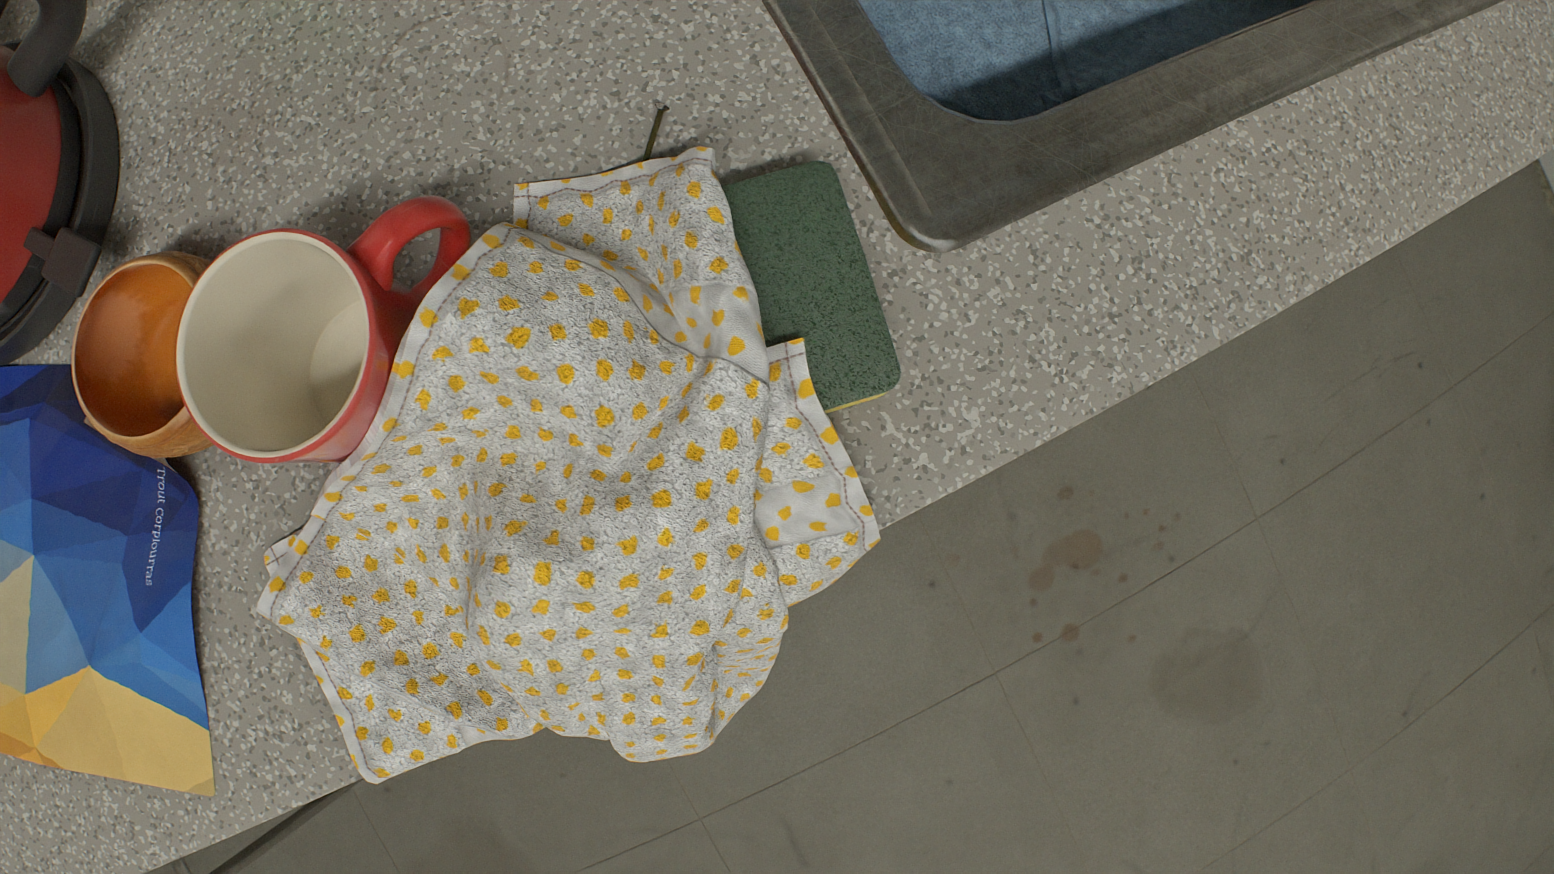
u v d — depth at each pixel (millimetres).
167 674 339
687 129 355
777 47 356
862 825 1230
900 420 350
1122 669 1238
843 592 1243
